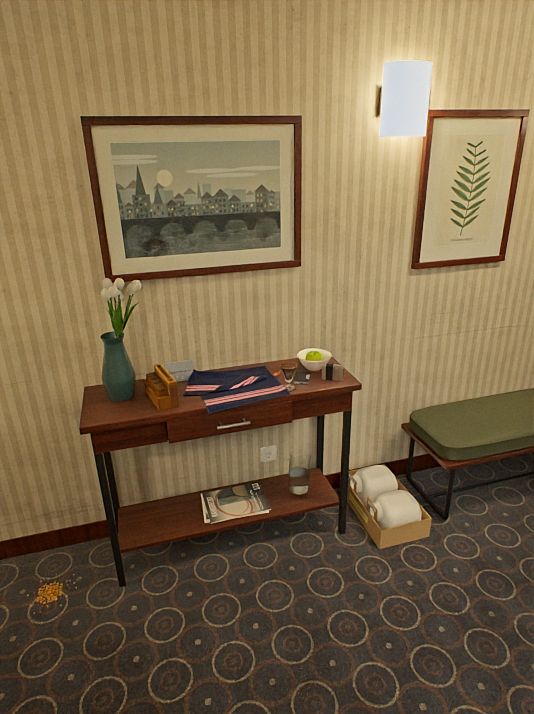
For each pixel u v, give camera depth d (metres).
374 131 1.980
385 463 2.664
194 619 1.911
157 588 2.051
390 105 1.904
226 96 1.779
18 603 1.996
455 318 2.443
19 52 1.562
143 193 1.809
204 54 1.710
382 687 1.655
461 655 1.753
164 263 1.926
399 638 1.819
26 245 1.774
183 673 1.714
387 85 1.888
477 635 1.824
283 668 1.723
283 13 1.732
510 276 2.443
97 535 2.311
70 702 1.631
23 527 2.192
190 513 2.209
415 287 2.309
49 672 1.727
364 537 2.294
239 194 1.909
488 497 2.537
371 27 1.831
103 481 1.850
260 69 1.777
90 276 1.876
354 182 2.035
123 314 1.966
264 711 1.592
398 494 2.339
